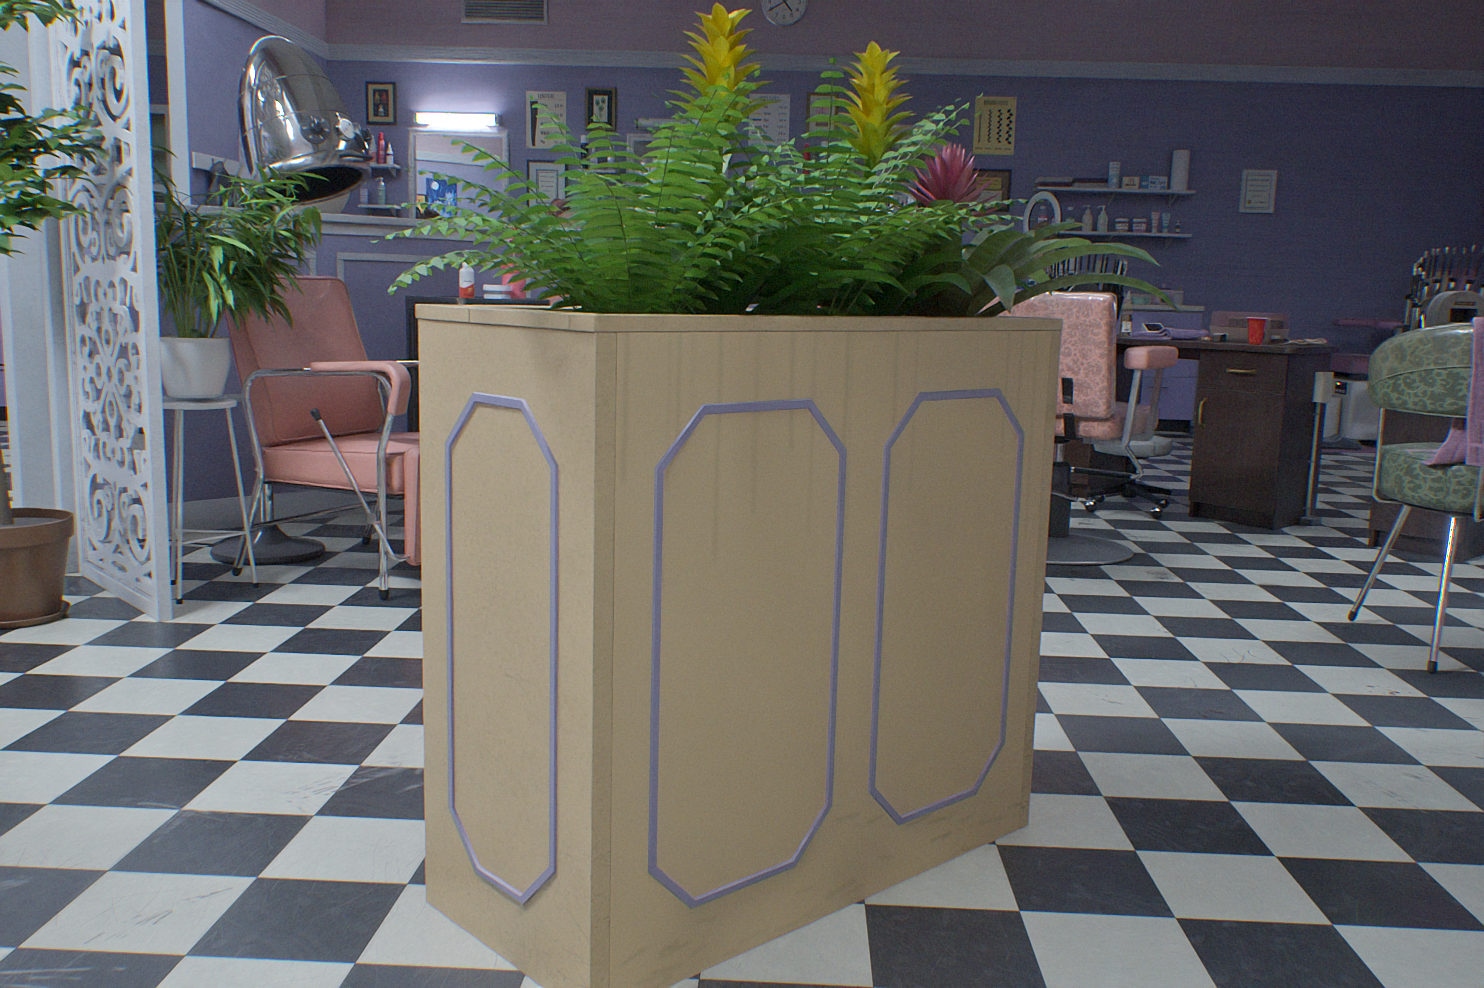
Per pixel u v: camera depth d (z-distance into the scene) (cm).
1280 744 271.6
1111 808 235.1
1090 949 184.2
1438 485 329.2
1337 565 458.6
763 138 203.9
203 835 212.9
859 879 195.9
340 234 482.2
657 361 155.3
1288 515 533.0
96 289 360.4
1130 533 509.0
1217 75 902.9
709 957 175.7
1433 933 191.8
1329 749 269.5
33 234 412.7
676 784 167.0
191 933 181.3
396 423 509.0
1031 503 213.5
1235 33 900.6
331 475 375.5
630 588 157.2
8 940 178.0
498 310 162.8
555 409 155.9
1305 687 312.3
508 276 457.9
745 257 176.2
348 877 199.5
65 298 376.6
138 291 329.5
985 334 198.7
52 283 377.4
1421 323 483.6
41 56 367.5
